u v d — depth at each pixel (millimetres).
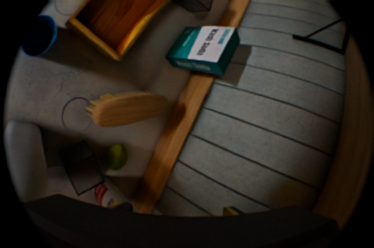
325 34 365
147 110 389
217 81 526
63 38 224
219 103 501
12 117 176
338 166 232
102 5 247
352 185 137
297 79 397
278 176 360
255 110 440
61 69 247
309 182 313
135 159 494
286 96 404
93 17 246
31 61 184
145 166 539
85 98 316
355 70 215
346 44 274
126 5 289
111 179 438
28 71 185
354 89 222
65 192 318
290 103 394
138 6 313
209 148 474
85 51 276
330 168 282
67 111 288
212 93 522
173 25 431
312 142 337
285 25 454
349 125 229
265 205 360
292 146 363
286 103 403
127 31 324
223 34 383
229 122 468
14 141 132
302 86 385
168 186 508
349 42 246
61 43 225
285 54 433
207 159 467
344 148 228
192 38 430
